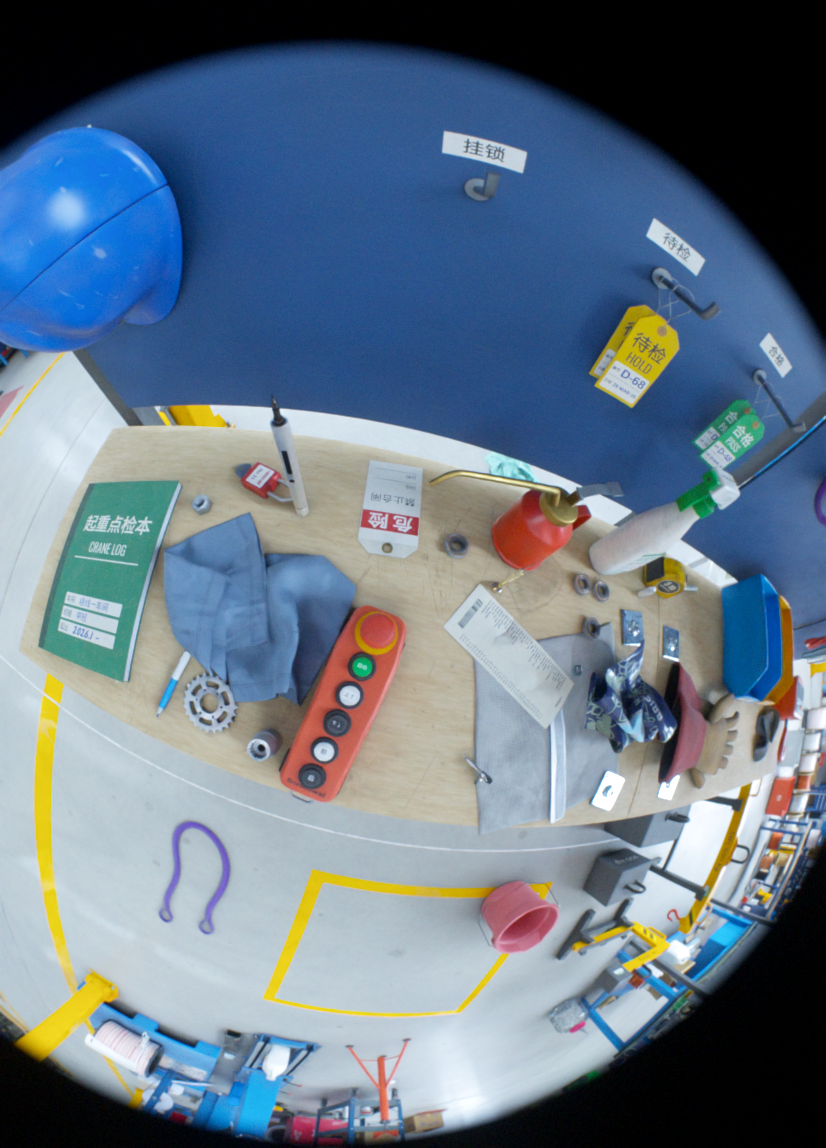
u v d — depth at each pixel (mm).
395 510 389
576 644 331
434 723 322
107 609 360
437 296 196
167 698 334
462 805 293
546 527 284
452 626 348
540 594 352
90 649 347
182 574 349
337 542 382
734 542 238
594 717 299
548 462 349
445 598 358
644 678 309
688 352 100
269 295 229
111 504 405
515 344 214
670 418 178
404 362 286
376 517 387
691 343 89
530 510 293
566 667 325
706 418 140
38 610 382
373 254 168
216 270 197
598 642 328
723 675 278
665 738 220
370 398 354
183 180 83
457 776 303
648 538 245
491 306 186
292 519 393
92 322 154
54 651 348
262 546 385
